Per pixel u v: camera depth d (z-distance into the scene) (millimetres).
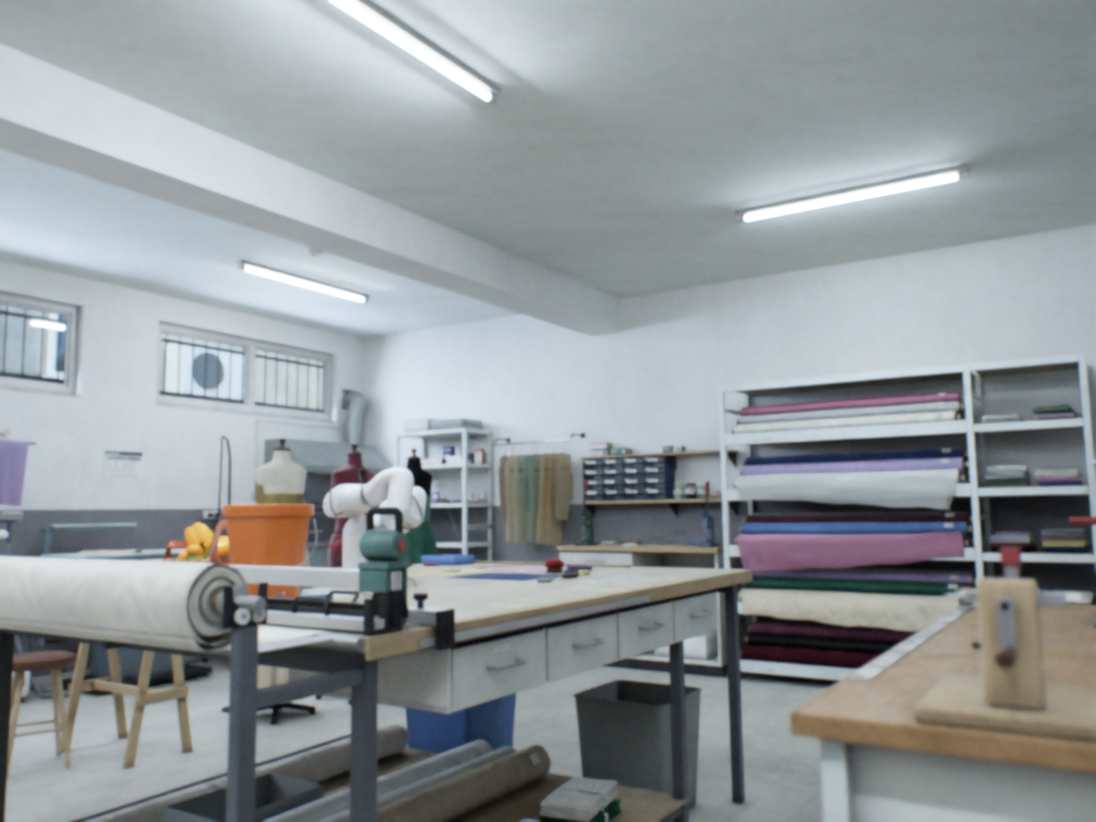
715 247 5924
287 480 5151
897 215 5319
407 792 2866
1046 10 3133
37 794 3700
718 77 3590
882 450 6101
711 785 3707
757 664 5886
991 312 5807
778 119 3985
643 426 7109
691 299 6979
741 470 6205
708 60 3453
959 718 1001
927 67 3529
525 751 3227
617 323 7227
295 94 3690
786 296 6565
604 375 7345
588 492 7078
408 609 1988
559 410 7554
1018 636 1011
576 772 3915
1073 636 1674
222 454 7006
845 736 1046
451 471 8131
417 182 4690
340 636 1804
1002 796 992
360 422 8512
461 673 2046
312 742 4486
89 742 4542
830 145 4278
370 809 1808
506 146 4242
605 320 7057
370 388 8776
